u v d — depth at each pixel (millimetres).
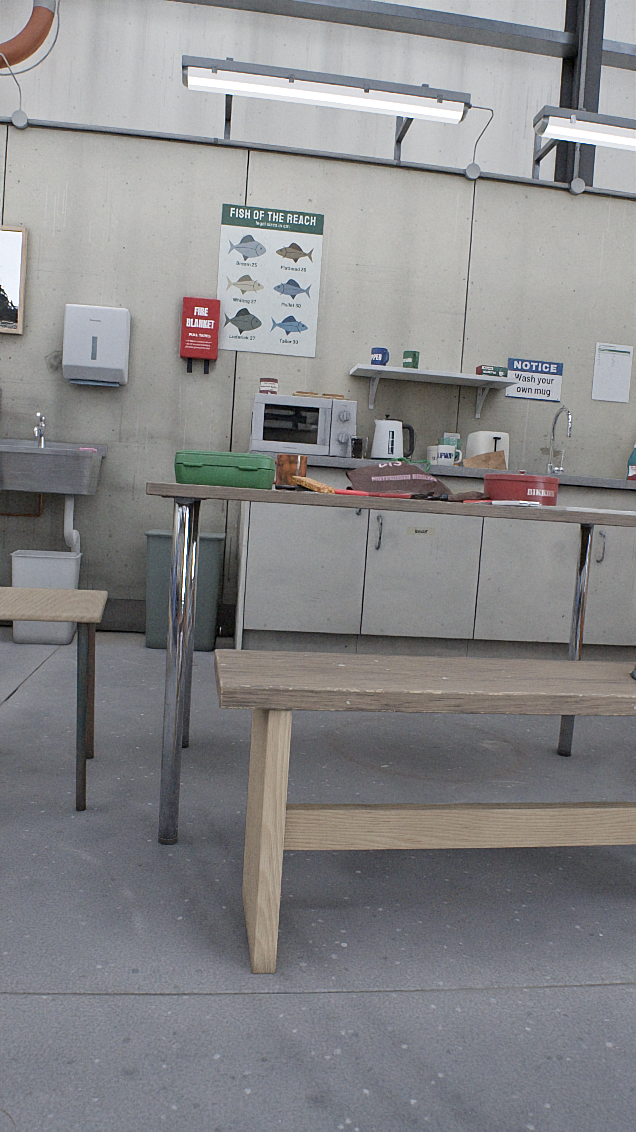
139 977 1123
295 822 1247
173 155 3618
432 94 3263
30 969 1120
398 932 1294
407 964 1203
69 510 3458
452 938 1285
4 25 3680
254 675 1163
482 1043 1027
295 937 1260
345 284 3776
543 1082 957
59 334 3635
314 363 3796
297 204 3711
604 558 3461
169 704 1537
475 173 3761
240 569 3390
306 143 3906
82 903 1316
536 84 4022
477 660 1393
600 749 2404
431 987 1148
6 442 3639
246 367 3758
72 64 3733
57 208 3578
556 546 3427
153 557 3435
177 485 1446
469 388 3902
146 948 1198
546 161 4072
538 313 3908
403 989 1141
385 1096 921
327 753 2206
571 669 1365
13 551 3707
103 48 3744
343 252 3760
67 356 3523
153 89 3788
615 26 4045
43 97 3734
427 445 3904
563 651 3549
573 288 3918
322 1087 929
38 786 1815
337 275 3767
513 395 3930
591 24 3810
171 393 3726
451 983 1159
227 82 3175
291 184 3698
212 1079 930
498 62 3988
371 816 1267
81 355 3531
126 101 3779
